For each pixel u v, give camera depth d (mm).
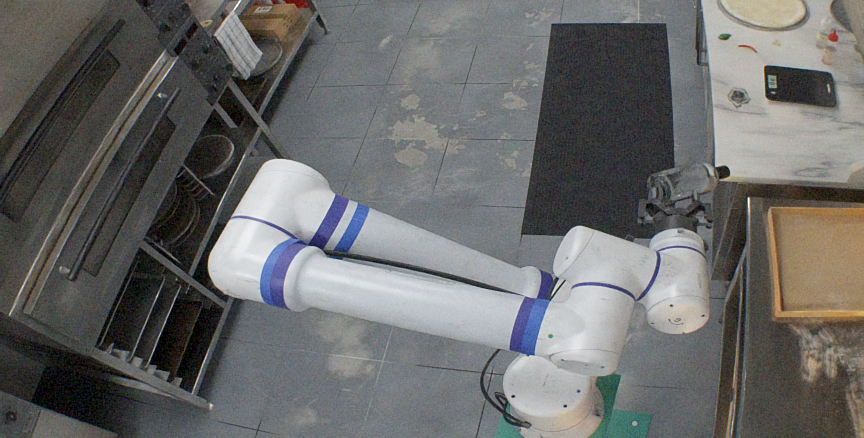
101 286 1860
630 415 2153
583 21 3395
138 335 2213
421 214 2880
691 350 2249
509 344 972
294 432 2409
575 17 3428
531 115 3073
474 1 3700
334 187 3084
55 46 1436
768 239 1512
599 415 1380
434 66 3426
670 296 969
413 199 2937
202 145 2788
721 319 2233
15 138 1509
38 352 2609
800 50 1842
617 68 3129
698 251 1049
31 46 1362
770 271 1463
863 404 1212
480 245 2721
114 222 2012
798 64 1811
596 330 931
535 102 3116
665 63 3083
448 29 3590
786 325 1375
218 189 2606
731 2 2023
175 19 2108
